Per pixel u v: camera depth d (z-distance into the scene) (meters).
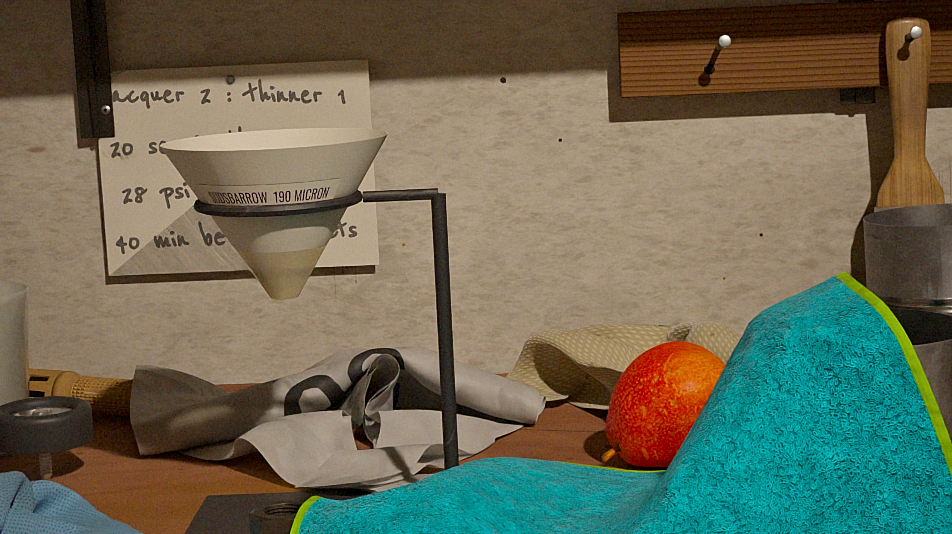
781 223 1.369
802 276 1.375
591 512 0.918
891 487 0.836
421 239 1.379
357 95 1.353
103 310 1.395
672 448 1.080
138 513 1.061
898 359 0.840
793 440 0.836
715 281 1.377
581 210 1.372
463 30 1.354
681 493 0.825
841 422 0.838
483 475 0.914
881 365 0.839
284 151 0.932
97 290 1.393
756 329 0.885
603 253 1.377
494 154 1.368
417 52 1.358
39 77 1.369
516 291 1.383
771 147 1.361
